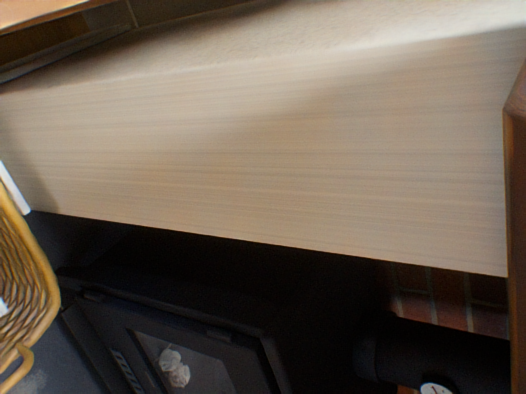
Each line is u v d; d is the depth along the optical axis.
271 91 0.442
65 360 1.132
